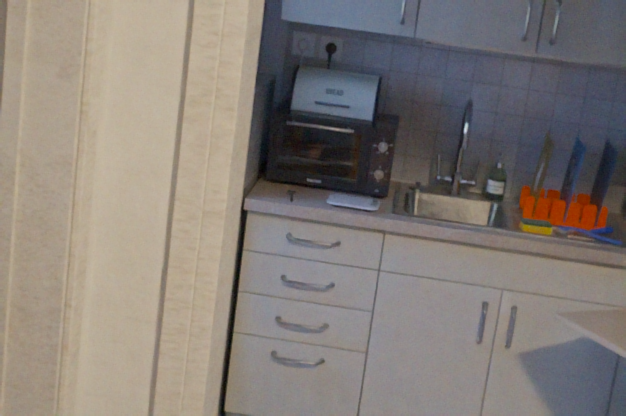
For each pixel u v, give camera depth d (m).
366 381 3.777
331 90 3.880
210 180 1.739
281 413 3.837
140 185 1.759
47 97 1.589
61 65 1.576
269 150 3.841
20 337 1.676
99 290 1.806
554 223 3.823
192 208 1.746
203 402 1.824
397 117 4.031
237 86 1.702
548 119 4.085
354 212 3.637
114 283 1.801
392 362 3.752
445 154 4.155
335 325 3.745
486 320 3.684
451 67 4.082
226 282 1.878
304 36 4.099
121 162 1.755
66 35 1.566
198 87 1.702
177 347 1.800
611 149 3.841
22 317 1.668
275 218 3.686
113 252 1.789
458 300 3.679
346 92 3.876
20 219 1.634
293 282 3.683
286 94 4.171
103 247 1.789
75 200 1.631
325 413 3.819
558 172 4.123
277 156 3.846
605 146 3.958
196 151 1.725
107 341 1.824
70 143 1.600
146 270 1.790
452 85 4.096
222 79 1.702
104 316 1.815
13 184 1.611
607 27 3.687
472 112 3.846
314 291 3.727
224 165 1.731
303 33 4.097
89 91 1.593
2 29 1.574
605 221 3.806
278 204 3.633
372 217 3.608
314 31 4.108
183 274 1.772
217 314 1.829
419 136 4.151
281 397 3.824
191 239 1.757
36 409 1.699
